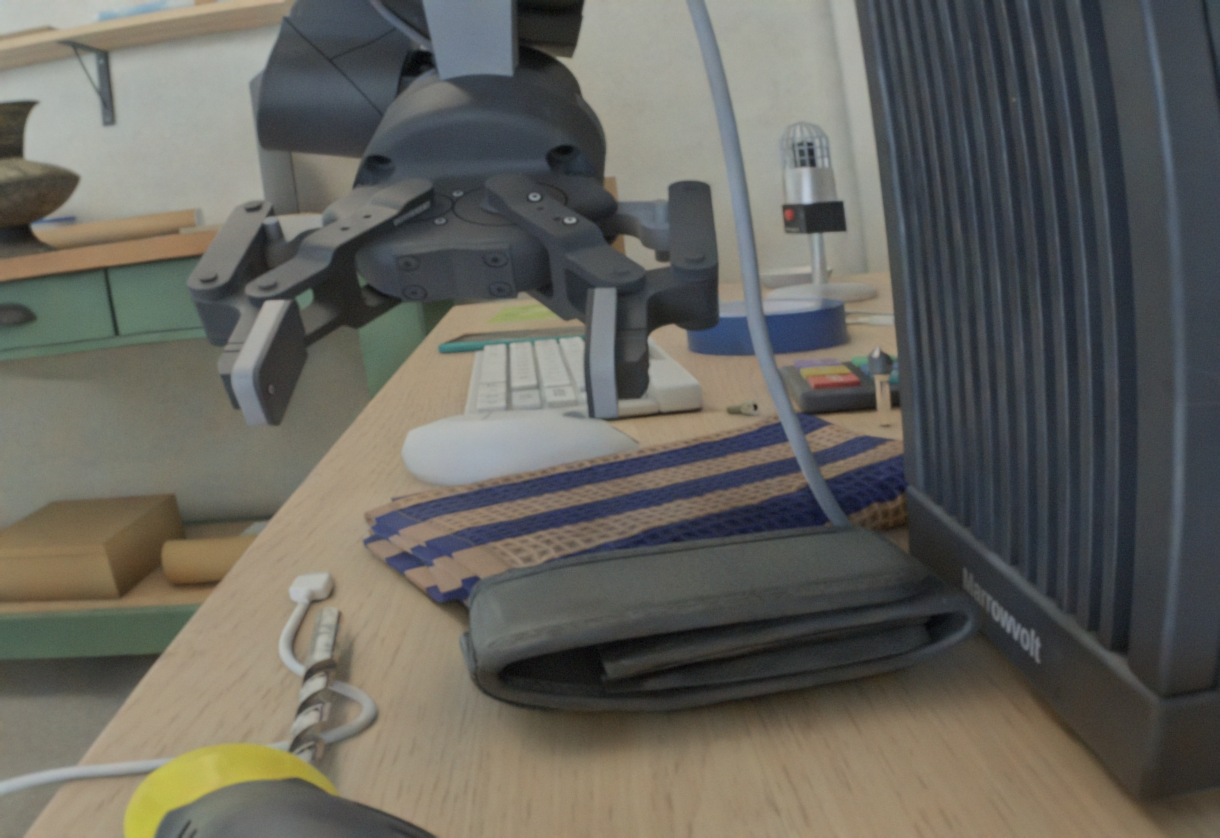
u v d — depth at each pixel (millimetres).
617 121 2222
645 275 304
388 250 326
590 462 481
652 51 2185
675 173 2253
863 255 2307
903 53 288
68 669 2034
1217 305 173
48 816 247
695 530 389
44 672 2021
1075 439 229
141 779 267
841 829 225
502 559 375
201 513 2407
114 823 244
